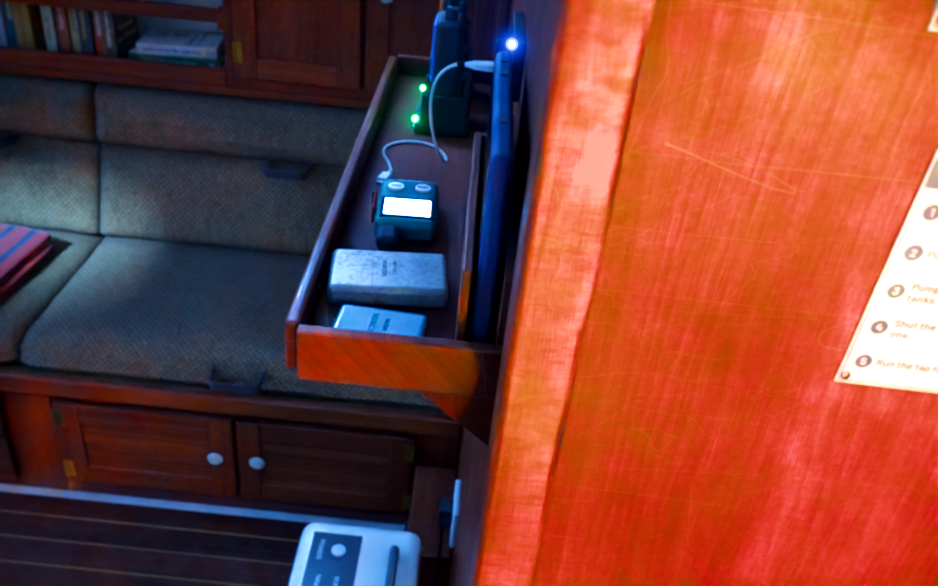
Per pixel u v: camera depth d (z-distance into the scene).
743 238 0.517
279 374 1.699
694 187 0.501
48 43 1.919
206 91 1.920
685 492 0.636
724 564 0.676
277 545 1.818
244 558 1.782
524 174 0.677
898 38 0.448
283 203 1.992
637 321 0.555
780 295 0.538
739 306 0.544
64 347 1.703
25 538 1.779
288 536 1.841
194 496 1.884
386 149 1.024
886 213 0.503
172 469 1.826
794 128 0.478
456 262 0.810
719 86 0.467
